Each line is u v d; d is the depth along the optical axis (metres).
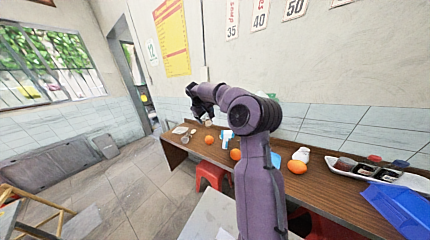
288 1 0.487
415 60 0.378
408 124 0.440
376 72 0.433
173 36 0.944
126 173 1.667
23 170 1.425
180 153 1.509
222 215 0.519
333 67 0.493
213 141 0.928
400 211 0.347
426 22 0.343
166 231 0.976
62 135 1.670
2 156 1.325
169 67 1.144
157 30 1.024
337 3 0.418
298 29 0.507
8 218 0.556
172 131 1.192
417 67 0.381
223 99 0.208
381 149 0.511
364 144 0.537
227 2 0.619
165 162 1.797
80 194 1.418
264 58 0.630
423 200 0.358
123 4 1.160
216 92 0.235
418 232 0.312
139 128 2.615
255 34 0.608
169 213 1.105
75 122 1.749
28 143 1.448
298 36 0.516
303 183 0.519
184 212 1.099
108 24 1.527
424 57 0.367
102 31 1.732
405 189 0.393
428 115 0.407
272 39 0.575
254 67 0.680
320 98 0.561
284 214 0.144
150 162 1.837
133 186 1.442
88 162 1.888
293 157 0.623
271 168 0.142
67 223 1.122
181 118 1.434
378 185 0.416
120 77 2.089
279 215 0.131
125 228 1.030
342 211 0.408
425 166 0.458
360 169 0.504
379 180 0.459
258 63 0.658
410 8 0.348
